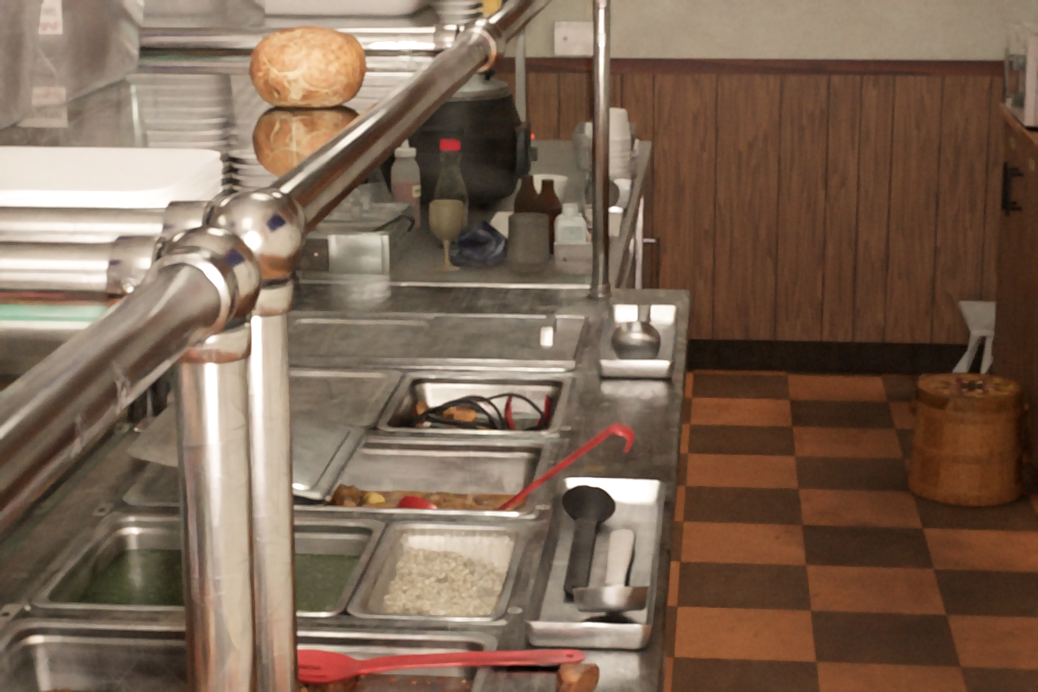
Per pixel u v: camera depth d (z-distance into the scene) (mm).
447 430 2982
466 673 2222
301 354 3363
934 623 4710
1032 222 5616
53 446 660
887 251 6784
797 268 6826
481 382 3283
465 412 3190
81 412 690
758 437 6154
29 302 912
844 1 6608
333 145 1198
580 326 3566
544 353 3383
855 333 6859
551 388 3272
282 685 1043
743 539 5271
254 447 1010
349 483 2952
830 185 6751
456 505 2886
